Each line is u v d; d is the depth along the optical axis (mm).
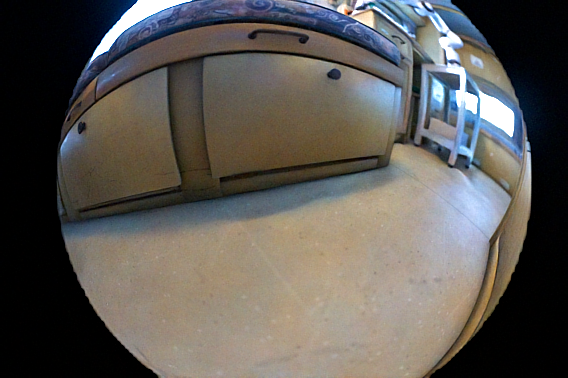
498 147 432
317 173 410
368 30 223
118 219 204
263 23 178
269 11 155
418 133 862
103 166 147
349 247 232
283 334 114
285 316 136
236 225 266
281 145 317
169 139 218
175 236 219
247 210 304
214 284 161
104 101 95
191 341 77
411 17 602
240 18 151
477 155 733
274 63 230
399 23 780
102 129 118
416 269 172
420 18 524
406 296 137
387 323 109
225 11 129
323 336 110
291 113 292
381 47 258
